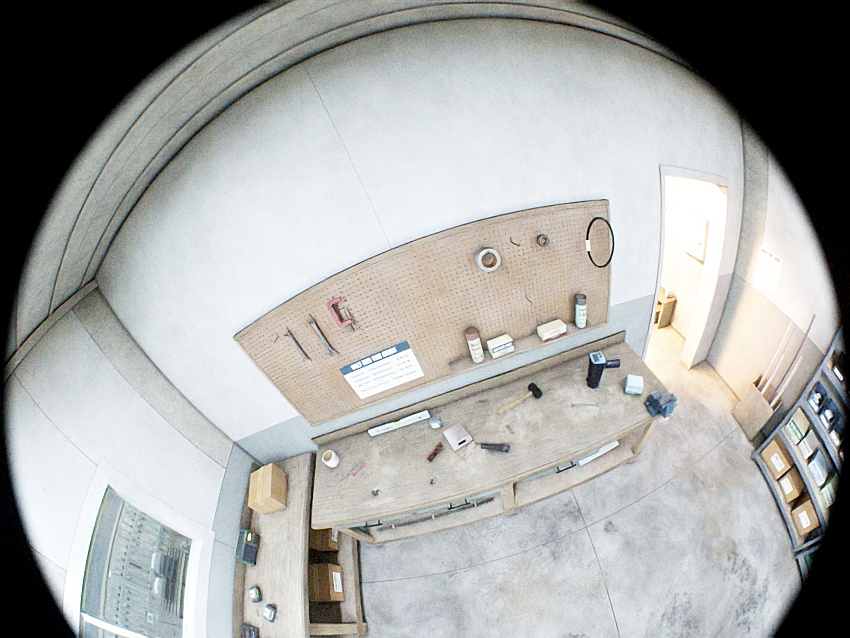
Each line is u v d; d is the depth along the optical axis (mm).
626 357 1539
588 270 1223
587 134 683
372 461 1727
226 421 1687
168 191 576
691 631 675
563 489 1820
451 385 1751
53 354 364
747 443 1240
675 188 1357
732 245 962
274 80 400
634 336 1640
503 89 565
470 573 1790
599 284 1288
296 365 1433
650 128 547
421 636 1520
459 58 450
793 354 637
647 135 589
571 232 1065
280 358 1380
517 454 1426
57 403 391
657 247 1110
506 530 1934
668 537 1293
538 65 438
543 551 1708
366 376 1565
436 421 1683
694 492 1372
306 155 717
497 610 1517
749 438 1236
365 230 1020
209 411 1589
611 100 496
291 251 1015
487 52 416
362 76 490
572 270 1222
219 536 1341
